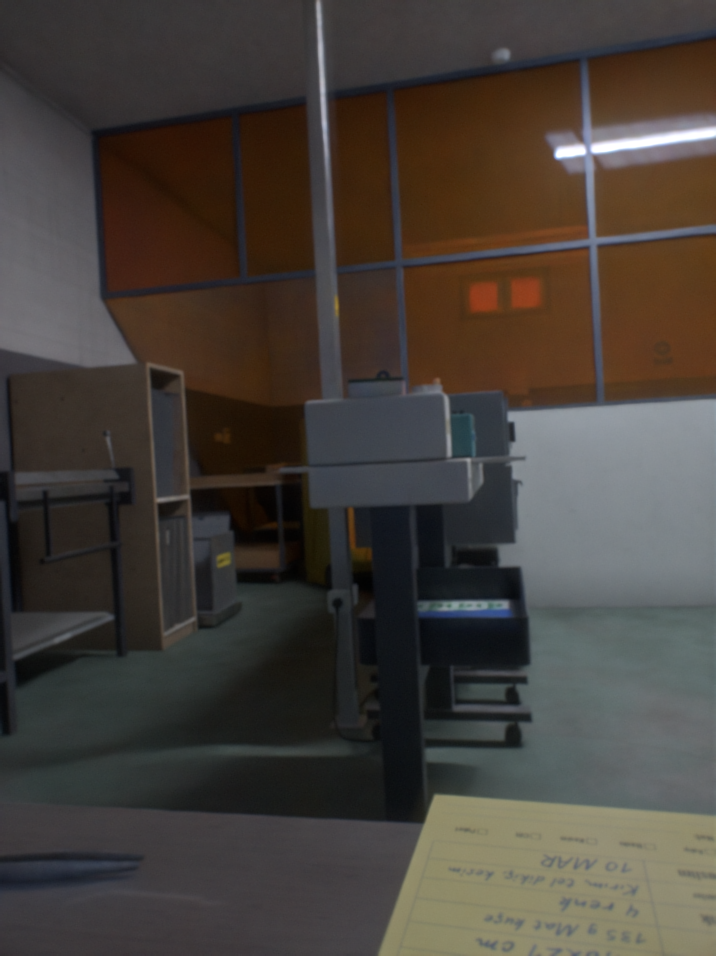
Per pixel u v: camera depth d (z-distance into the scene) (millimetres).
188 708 2773
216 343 6762
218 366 6782
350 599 2487
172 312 5876
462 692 2792
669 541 4098
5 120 3954
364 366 8069
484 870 325
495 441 2476
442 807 386
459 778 2044
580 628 3705
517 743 2262
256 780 2101
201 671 3277
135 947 286
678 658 3091
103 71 4105
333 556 2504
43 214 4248
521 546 4268
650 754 2137
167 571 3781
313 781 2074
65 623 3351
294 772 2142
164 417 3881
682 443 4073
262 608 4676
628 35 4022
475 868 327
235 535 6993
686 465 4071
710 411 4039
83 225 4658
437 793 1959
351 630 2505
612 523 4159
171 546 3877
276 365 8281
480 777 2043
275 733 2464
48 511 2904
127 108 4533
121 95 4375
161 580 3754
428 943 278
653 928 280
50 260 4293
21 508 2859
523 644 1526
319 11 2485
